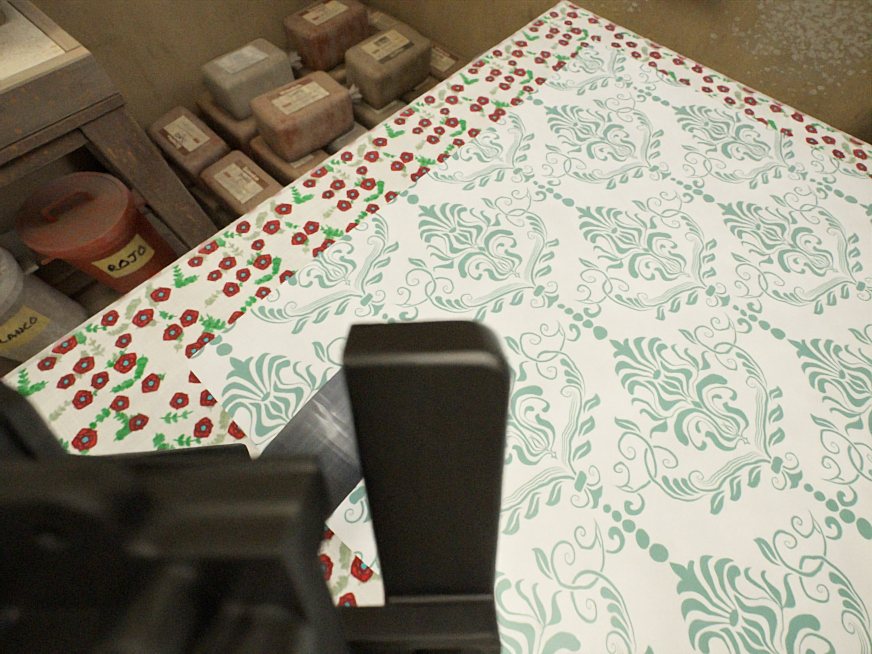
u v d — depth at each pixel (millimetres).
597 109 401
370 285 299
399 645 60
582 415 261
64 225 910
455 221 327
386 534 56
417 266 308
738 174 368
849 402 271
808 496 244
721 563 226
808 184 365
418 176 351
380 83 1241
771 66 971
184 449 118
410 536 56
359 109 1338
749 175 368
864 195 362
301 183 342
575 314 293
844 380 278
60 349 268
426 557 59
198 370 264
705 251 326
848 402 271
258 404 256
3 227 1252
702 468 249
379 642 59
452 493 52
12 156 637
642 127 392
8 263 862
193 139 1239
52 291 992
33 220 913
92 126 697
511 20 1333
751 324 295
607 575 221
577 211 337
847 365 284
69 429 245
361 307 290
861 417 267
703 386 271
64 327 1011
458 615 61
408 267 307
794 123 405
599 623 211
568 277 305
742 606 217
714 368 277
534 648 206
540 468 245
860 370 283
